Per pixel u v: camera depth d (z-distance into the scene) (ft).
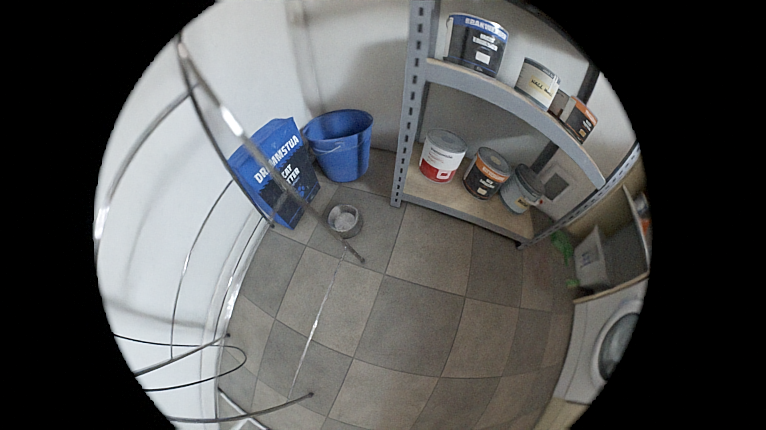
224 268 1.312
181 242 0.746
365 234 1.903
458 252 1.779
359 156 1.888
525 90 0.505
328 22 0.689
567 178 1.164
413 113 0.902
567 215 0.894
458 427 0.704
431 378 1.155
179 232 0.714
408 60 0.557
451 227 1.925
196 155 0.699
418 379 1.164
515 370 0.984
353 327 1.453
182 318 0.667
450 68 0.519
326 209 2.066
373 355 1.317
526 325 1.261
